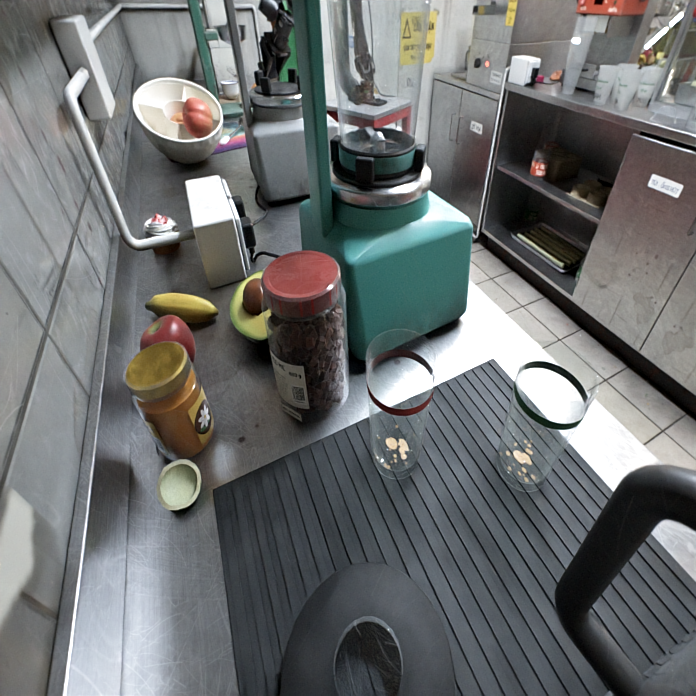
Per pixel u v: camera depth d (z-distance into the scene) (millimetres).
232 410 461
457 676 283
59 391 327
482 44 2160
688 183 1390
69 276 411
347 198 445
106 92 685
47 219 394
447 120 2584
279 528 359
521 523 364
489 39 2105
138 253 723
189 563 340
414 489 390
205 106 968
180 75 1958
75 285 420
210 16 1614
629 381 1753
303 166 856
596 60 1924
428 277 502
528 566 338
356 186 445
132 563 339
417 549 347
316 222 484
